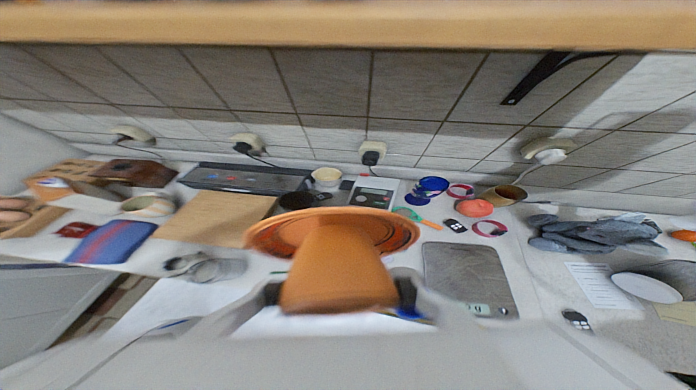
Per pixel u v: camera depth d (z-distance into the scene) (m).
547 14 0.106
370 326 0.478
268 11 0.121
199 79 0.364
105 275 0.997
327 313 0.128
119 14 0.132
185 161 0.731
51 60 0.362
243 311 0.097
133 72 0.366
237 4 0.161
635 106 0.311
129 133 0.546
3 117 0.587
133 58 0.336
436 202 0.582
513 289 0.417
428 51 0.269
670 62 0.247
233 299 0.522
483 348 0.067
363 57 0.287
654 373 0.059
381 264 0.124
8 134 0.602
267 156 0.642
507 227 0.521
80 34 0.149
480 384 0.056
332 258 0.115
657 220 0.580
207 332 0.079
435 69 0.291
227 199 0.555
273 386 0.055
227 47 0.298
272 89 0.366
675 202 0.613
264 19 0.124
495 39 0.120
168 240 0.507
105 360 0.062
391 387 0.055
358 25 0.121
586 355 0.065
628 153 0.420
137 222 0.535
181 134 0.570
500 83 0.301
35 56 0.358
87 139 0.682
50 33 0.151
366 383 0.056
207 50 0.306
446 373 0.059
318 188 0.627
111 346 0.067
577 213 0.600
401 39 0.126
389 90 0.337
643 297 0.418
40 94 0.466
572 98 0.311
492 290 0.403
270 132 0.505
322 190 0.621
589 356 0.065
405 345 0.068
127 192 0.626
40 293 0.798
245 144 0.511
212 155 0.651
